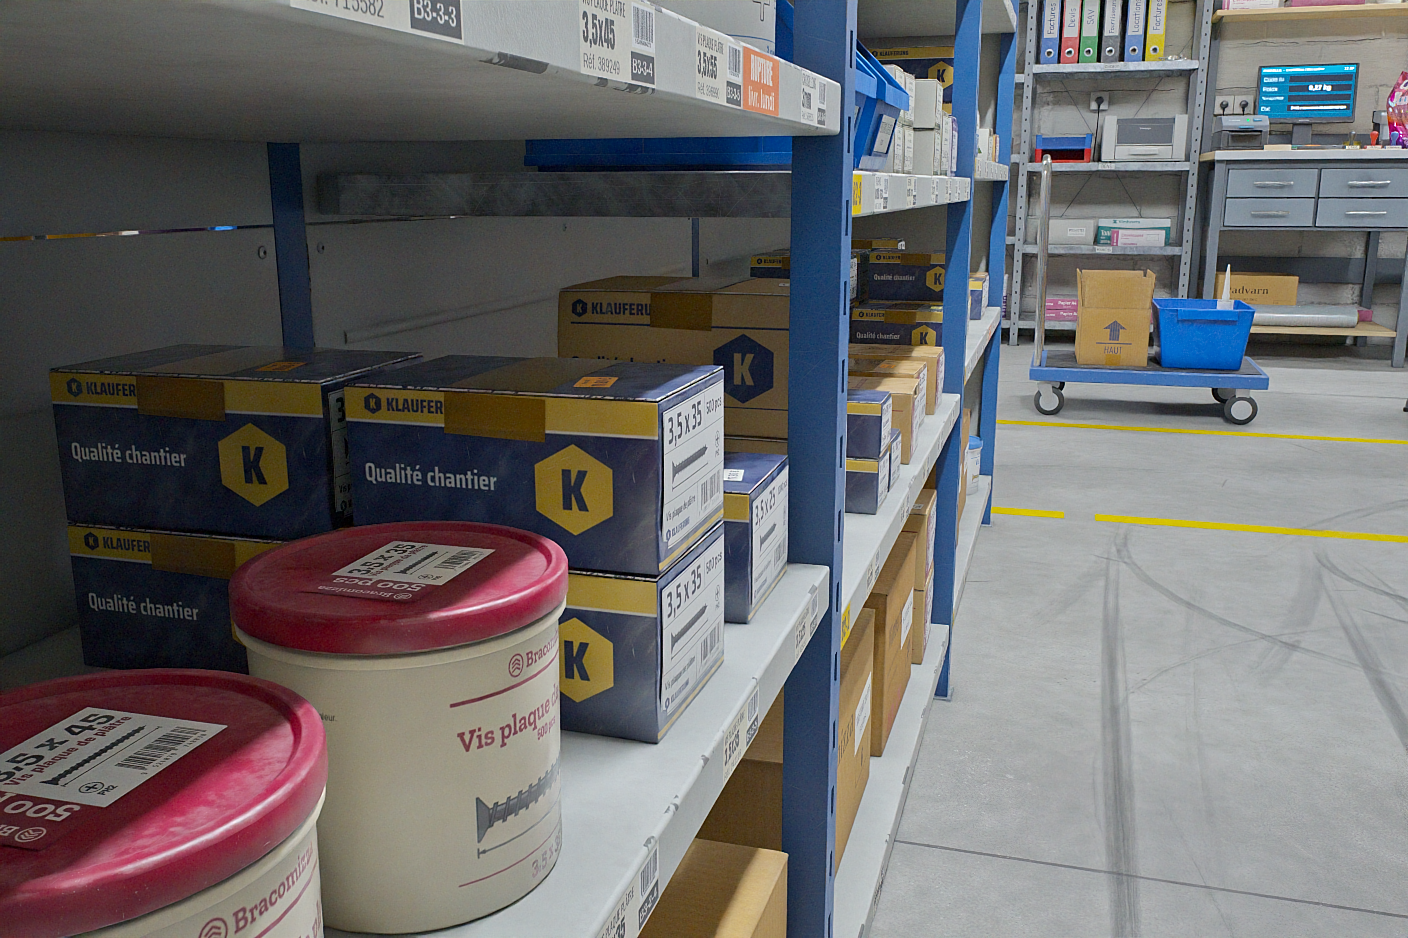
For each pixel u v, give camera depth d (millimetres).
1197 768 1622
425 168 1046
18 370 651
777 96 568
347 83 353
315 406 554
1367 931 1267
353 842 391
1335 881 1358
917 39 2621
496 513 535
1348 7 5290
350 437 549
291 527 572
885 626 1356
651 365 593
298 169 875
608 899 420
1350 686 1886
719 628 611
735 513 670
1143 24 5514
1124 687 1884
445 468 537
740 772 965
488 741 396
